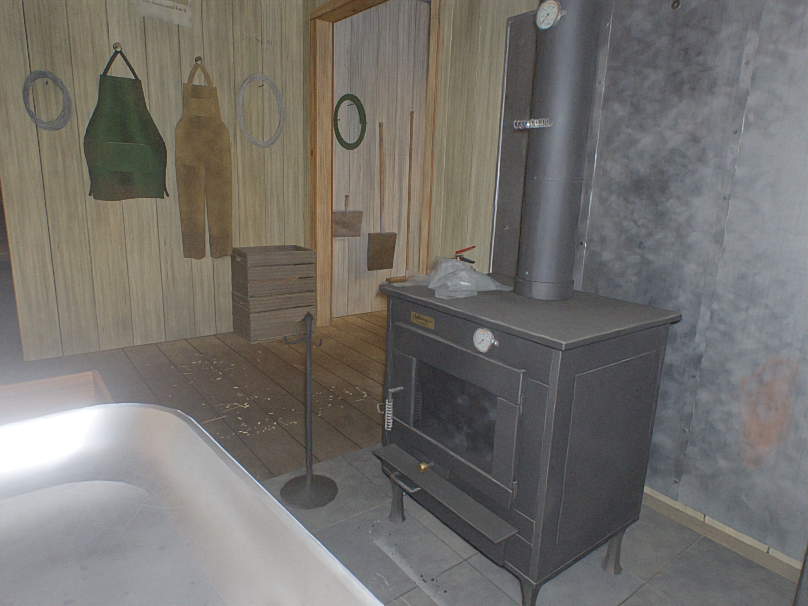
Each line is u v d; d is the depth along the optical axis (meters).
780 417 1.519
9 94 2.719
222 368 2.999
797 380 1.476
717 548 1.629
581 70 1.306
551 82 1.325
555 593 1.424
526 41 2.081
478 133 2.392
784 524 1.540
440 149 2.605
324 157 3.653
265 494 0.134
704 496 1.716
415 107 4.274
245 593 0.121
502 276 1.774
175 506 0.153
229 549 0.133
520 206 2.193
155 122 3.153
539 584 1.216
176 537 0.142
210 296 3.565
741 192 1.536
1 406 1.567
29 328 2.975
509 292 1.513
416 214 4.502
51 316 3.028
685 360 1.718
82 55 2.872
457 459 1.339
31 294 2.949
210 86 3.244
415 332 1.422
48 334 3.037
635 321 1.234
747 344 1.567
